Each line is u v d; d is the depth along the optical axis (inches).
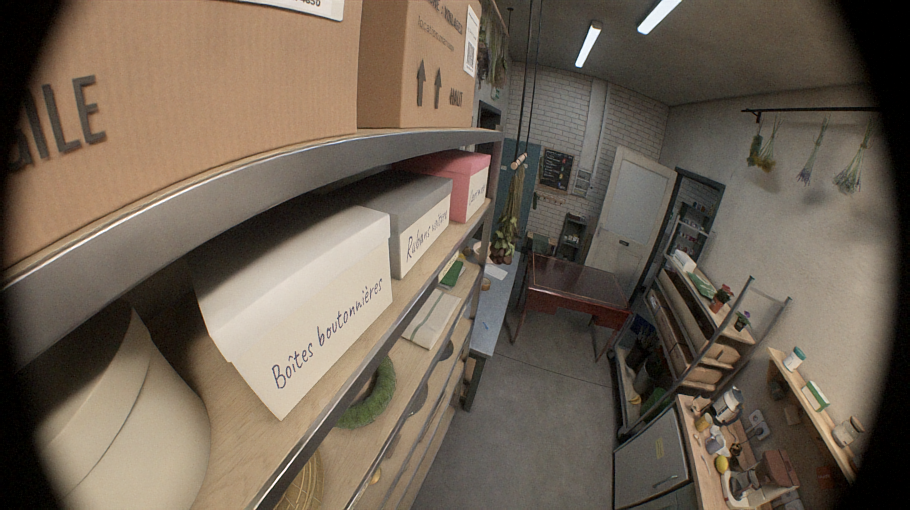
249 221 10.00
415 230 16.77
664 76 52.73
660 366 58.04
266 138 4.59
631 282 109.00
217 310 4.74
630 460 40.32
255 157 4.01
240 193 3.52
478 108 74.44
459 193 24.05
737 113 31.10
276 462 5.41
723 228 42.75
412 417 28.38
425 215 17.94
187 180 2.65
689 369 34.01
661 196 84.65
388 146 8.26
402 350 24.12
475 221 26.32
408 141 9.43
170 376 3.95
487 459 55.10
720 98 38.08
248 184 3.66
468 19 14.21
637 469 35.54
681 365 38.17
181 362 6.63
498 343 94.96
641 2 25.08
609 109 99.14
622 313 71.12
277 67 4.02
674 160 77.98
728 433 20.29
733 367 27.41
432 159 23.51
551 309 80.58
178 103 2.05
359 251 10.11
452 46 13.44
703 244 53.43
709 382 33.70
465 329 43.63
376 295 12.43
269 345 6.25
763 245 24.65
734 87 27.15
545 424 64.20
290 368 7.30
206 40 2.00
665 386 57.57
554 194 136.25
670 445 28.82
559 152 123.59
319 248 8.39
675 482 21.58
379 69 9.90
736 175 35.66
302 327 7.74
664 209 85.39
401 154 9.24
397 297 14.80
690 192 90.49
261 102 4.05
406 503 39.64
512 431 62.85
